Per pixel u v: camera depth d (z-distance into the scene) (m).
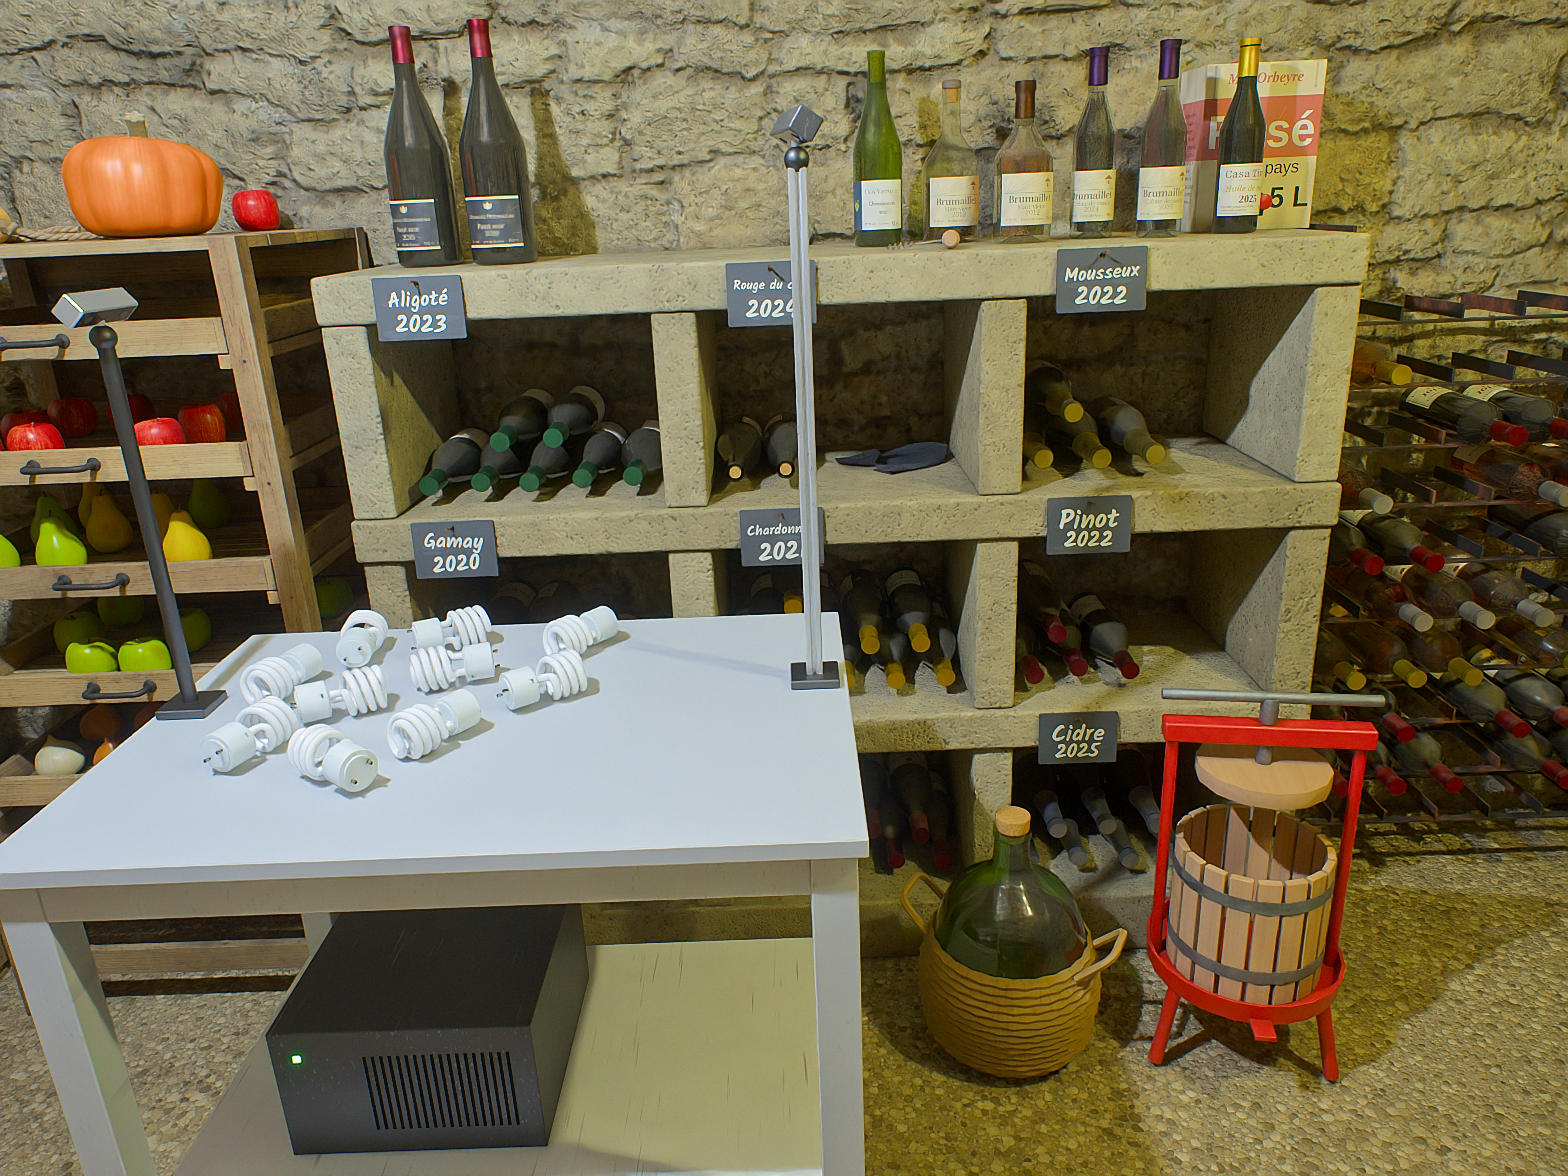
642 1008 1.577
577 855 1.034
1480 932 2.018
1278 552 1.795
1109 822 1.971
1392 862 2.234
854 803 1.091
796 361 1.235
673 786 1.137
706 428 1.765
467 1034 1.295
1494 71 1.899
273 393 1.625
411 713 1.202
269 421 1.612
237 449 1.629
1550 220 2.022
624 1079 1.451
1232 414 1.962
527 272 1.615
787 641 1.496
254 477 1.642
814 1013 1.553
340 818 1.104
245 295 1.554
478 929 1.468
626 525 1.740
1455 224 2.028
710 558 1.769
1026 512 1.733
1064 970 1.663
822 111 1.921
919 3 1.817
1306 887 1.573
